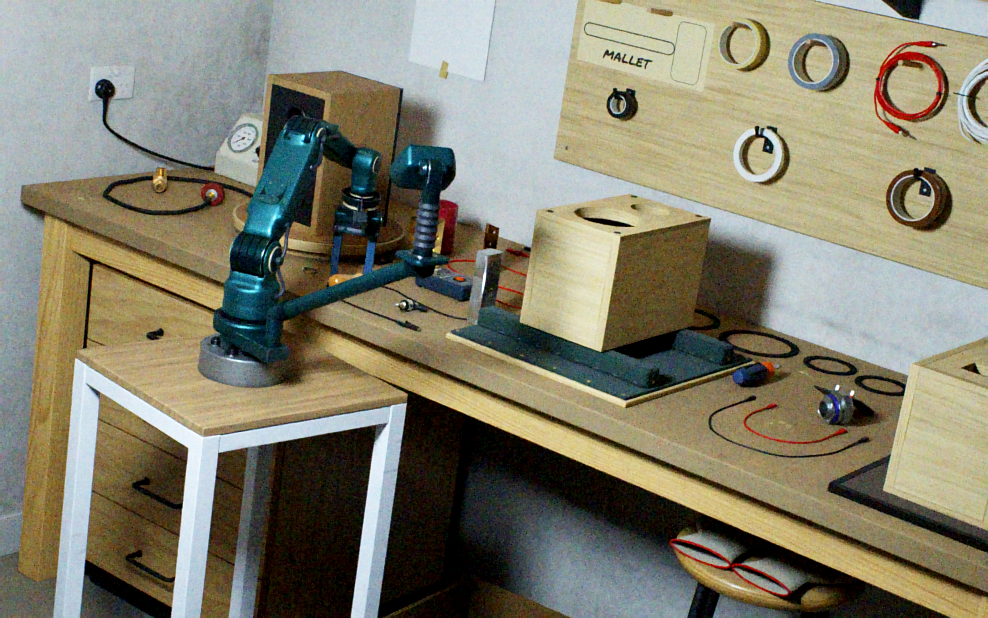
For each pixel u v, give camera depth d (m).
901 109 3.230
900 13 3.177
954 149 3.180
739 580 2.935
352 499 3.671
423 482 3.842
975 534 2.587
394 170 2.687
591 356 3.032
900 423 2.668
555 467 3.858
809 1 3.312
